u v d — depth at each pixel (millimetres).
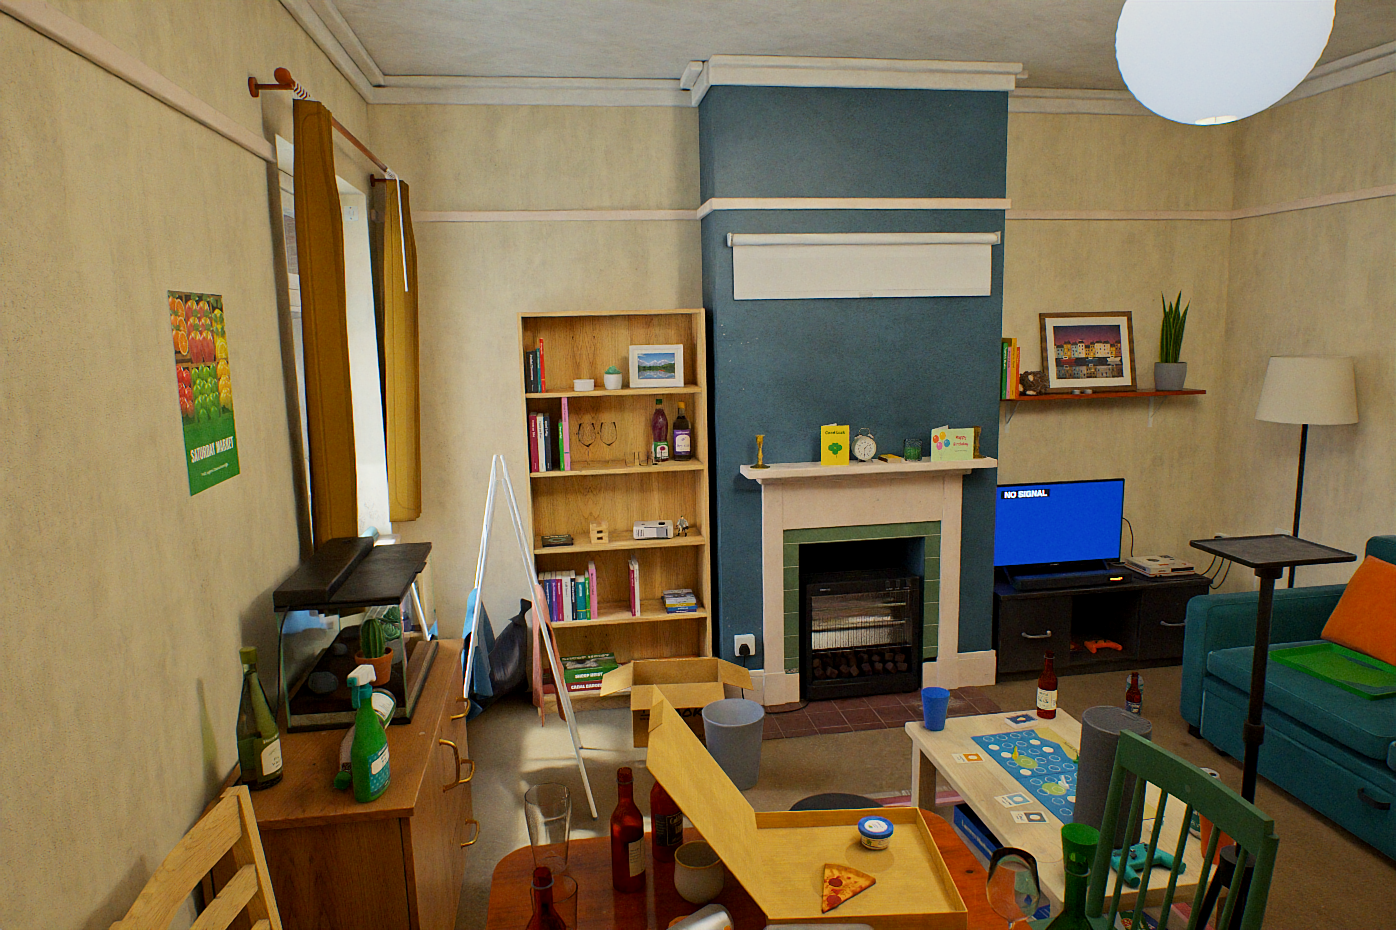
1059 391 4426
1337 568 3988
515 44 3383
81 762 1380
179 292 1831
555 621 4031
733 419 3903
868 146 3804
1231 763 3471
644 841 1608
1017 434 4529
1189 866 2118
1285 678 3202
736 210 3762
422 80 3755
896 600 4271
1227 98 1697
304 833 1768
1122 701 4063
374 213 3805
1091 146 4348
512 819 3205
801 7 3052
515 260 4021
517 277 4034
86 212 1474
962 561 4179
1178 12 1644
